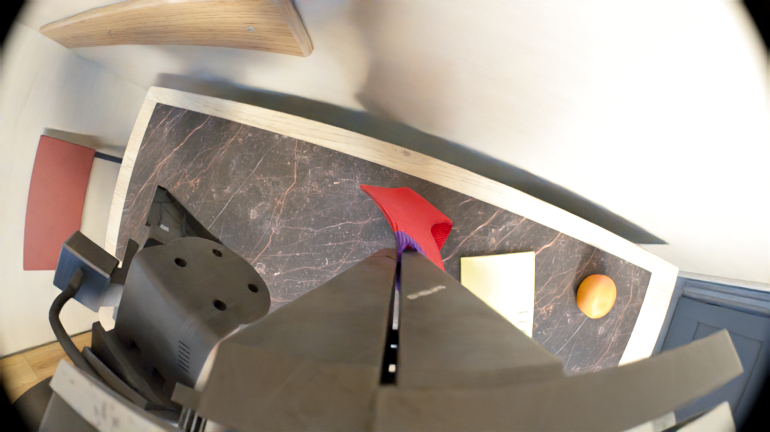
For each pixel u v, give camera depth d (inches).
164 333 3.39
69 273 4.09
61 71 13.38
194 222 8.90
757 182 3.88
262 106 21.34
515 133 11.51
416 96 11.80
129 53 13.58
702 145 4.90
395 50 8.67
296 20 7.58
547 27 4.98
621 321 12.96
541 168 14.09
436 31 6.94
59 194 16.54
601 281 11.65
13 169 11.08
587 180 12.54
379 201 6.71
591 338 13.07
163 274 3.56
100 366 2.75
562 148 10.71
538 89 7.64
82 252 4.32
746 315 19.66
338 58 10.37
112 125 23.05
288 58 11.40
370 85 12.17
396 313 13.83
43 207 14.77
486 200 13.83
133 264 3.43
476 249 13.74
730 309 23.72
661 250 17.00
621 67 4.76
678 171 6.90
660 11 2.69
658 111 5.20
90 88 17.89
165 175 14.94
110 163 24.59
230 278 4.86
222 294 4.31
